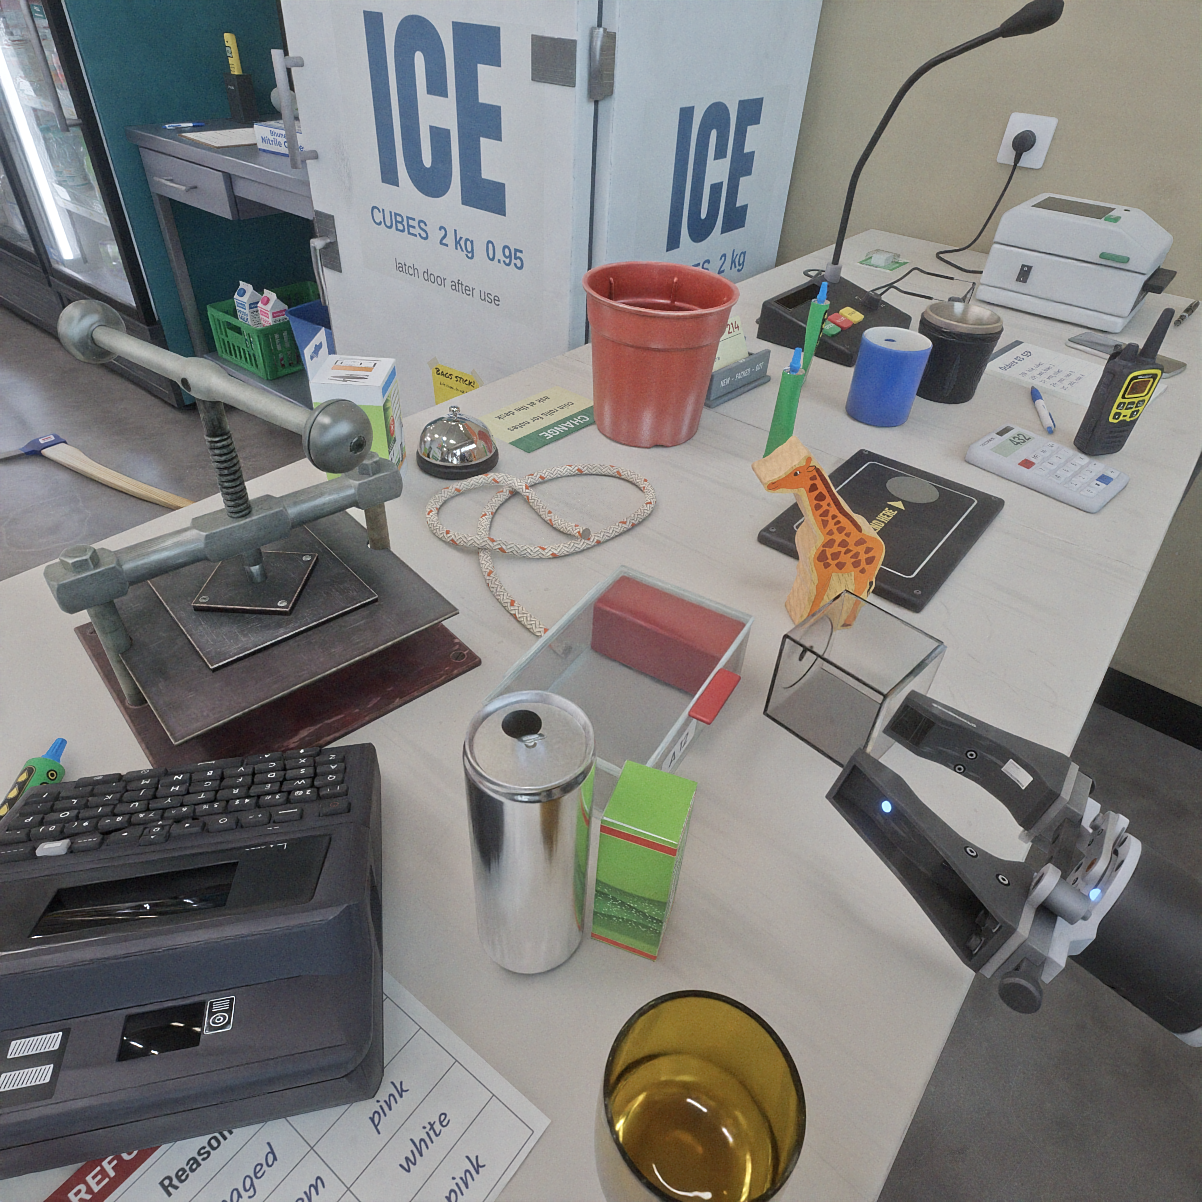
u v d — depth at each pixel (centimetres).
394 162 151.0
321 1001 33.3
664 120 134.7
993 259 130.6
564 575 68.8
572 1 114.0
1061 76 142.7
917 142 161.7
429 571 68.3
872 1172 35.4
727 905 45.2
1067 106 144.1
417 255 158.9
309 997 33.4
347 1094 33.6
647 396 83.2
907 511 77.6
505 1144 35.4
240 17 244.3
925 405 100.9
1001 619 67.2
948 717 38.7
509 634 62.4
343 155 159.1
